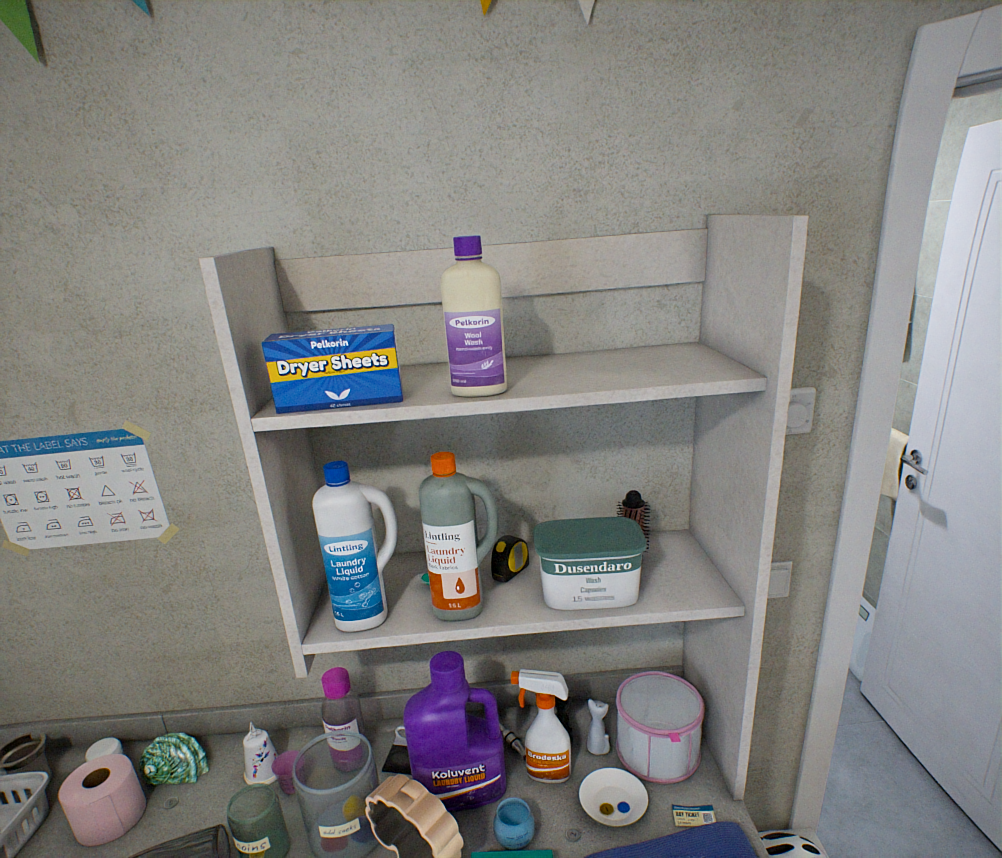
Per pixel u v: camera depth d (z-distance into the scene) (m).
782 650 1.358
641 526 1.088
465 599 0.985
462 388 0.860
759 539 0.918
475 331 0.827
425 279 1.021
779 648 1.356
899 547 2.234
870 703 2.494
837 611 1.308
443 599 0.986
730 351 0.965
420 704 1.070
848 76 0.953
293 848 1.083
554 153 0.974
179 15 0.884
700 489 1.146
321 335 0.832
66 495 1.142
